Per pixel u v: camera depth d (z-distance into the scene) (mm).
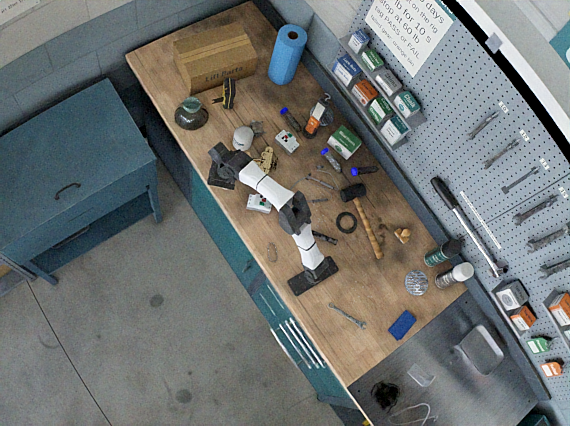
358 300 1878
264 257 1865
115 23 1840
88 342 2450
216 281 2696
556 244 1400
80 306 2503
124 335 2503
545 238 1388
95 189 1851
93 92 1980
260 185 1543
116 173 1888
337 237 1945
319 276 1799
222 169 1657
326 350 1793
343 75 1817
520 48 721
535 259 1521
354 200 1978
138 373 2452
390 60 1659
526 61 714
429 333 1887
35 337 2392
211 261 2727
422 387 1809
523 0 1090
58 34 1668
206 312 2630
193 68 1912
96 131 1927
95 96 1976
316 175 2015
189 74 1900
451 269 1846
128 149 1929
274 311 2296
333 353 1794
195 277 2681
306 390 2590
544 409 1885
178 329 2571
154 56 2058
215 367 2542
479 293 1919
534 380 1837
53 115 1913
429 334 1885
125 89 2315
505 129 1369
